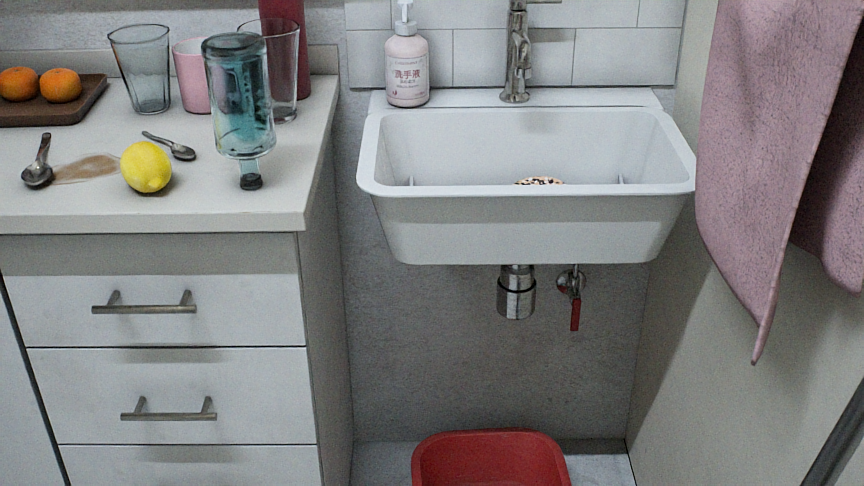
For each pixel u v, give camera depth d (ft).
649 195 3.756
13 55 4.623
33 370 3.962
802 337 3.138
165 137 4.007
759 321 2.968
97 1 4.514
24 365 3.948
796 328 3.191
